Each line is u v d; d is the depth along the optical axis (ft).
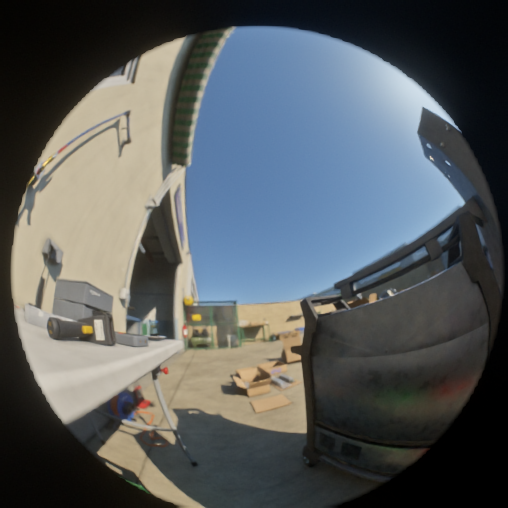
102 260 2.076
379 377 0.602
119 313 2.804
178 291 14.693
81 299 0.709
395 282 18.236
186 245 17.969
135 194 3.183
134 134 1.599
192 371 6.423
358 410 0.618
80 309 0.666
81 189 0.828
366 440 0.350
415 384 0.304
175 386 3.989
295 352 1.588
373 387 0.609
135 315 14.511
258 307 22.633
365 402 0.603
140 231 4.031
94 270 1.764
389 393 0.459
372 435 0.332
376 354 0.700
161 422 1.504
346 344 0.999
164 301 17.105
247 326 20.513
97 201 1.465
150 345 0.980
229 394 3.807
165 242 11.842
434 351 0.278
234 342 17.415
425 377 0.257
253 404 3.006
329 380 1.030
